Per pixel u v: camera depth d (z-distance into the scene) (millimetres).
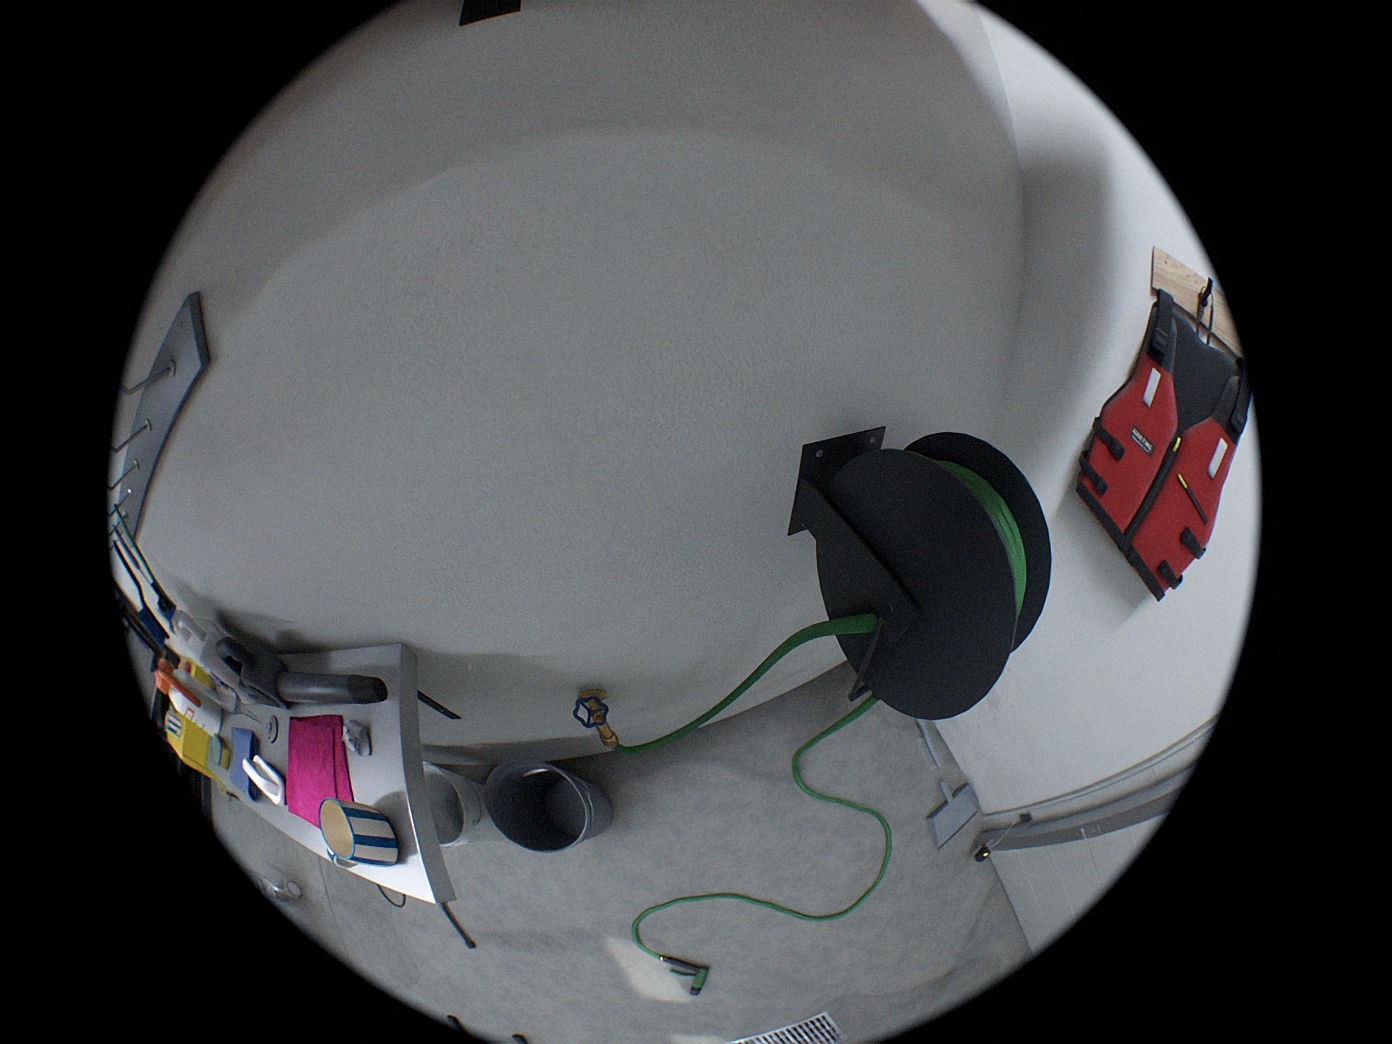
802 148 162
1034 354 379
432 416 221
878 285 276
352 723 204
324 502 200
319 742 156
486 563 327
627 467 321
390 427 206
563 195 157
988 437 584
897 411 403
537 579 366
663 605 472
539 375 241
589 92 93
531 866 526
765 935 305
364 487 219
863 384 355
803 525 463
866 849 528
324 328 122
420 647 367
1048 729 321
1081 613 317
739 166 172
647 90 103
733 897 465
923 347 349
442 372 205
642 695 665
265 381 98
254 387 89
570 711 627
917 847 451
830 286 266
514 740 692
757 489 396
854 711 468
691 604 493
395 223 108
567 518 331
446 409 224
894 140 146
